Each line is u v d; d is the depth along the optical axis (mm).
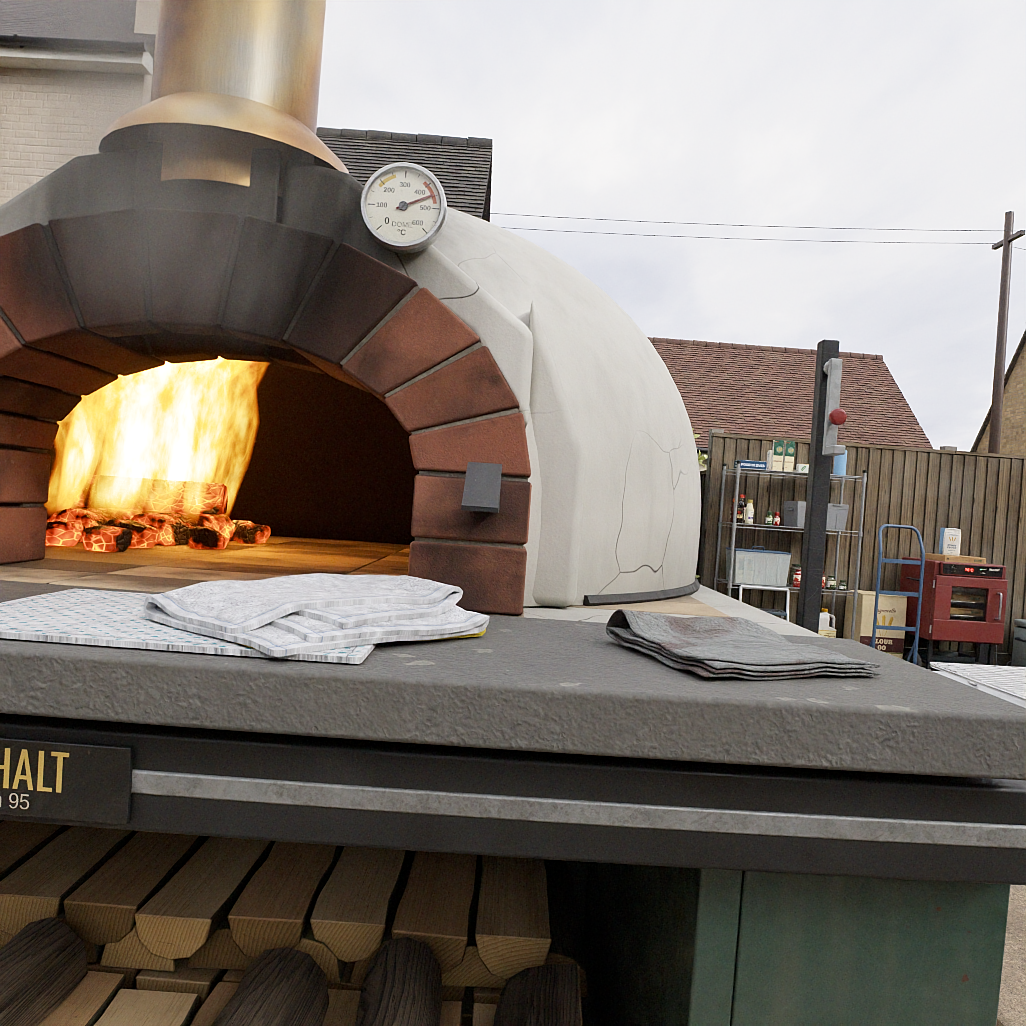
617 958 886
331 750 519
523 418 800
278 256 793
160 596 590
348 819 520
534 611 860
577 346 963
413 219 809
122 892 922
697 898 577
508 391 798
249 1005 752
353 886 981
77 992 835
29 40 7726
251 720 493
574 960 907
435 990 826
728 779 522
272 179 823
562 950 915
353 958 904
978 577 6573
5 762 511
